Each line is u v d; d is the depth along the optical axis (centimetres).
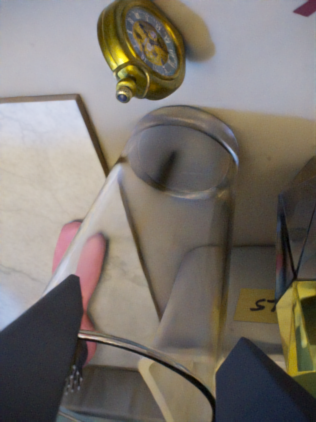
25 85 33.0
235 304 34.8
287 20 26.4
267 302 34.2
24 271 46.4
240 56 28.3
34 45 30.8
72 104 32.2
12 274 47.2
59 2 28.5
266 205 35.4
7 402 5.4
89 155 34.9
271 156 32.5
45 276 46.2
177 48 27.2
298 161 32.3
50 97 32.8
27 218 41.1
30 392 5.7
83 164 35.6
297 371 24.0
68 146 34.7
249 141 32.1
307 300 25.2
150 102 31.7
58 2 28.5
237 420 9.7
